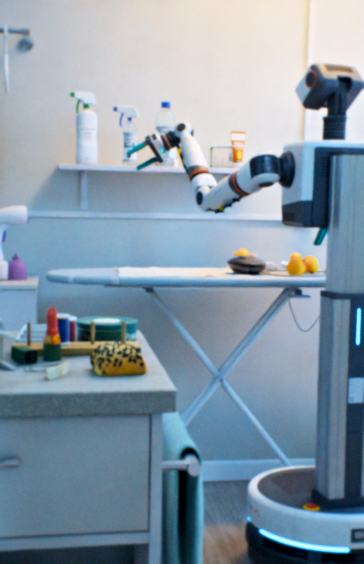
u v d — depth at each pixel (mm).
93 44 3634
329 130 2906
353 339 2793
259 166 2862
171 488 1623
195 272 3463
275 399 3914
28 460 1435
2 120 3613
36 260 3693
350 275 2787
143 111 3692
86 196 3688
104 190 3703
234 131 3570
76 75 3637
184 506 1813
